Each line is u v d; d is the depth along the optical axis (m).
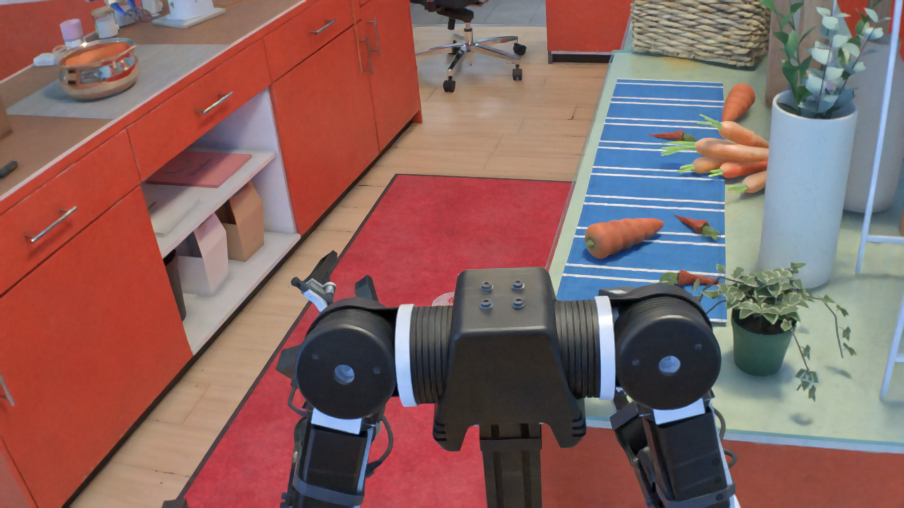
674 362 0.828
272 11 3.050
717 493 0.866
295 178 3.217
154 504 2.283
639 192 1.639
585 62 4.872
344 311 0.875
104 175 2.251
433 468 2.321
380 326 0.861
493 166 3.847
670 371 0.823
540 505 0.943
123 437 2.499
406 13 3.999
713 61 2.228
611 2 4.601
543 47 5.152
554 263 1.473
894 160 1.449
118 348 2.374
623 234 1.436
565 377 0.817
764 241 1.342
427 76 4.889
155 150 2.441
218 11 3.078
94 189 2.220
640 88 2.080
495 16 5.773
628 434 1.004
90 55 2.547
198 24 3.010
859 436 1.060
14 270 1.983
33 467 2.089
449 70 4.599
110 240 2.301
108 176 2.266
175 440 2.499
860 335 1.231
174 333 2.616
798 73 1.318
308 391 0.846
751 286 1.152
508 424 0.881
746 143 1.635
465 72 4.892
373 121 3.797
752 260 1.426
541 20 5.618
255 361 2.797
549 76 4.732
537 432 0.885
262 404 2.603
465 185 3.703
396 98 4.001
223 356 2.833
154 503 2.286
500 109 4.391
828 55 1.131
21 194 1.980
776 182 1.271
